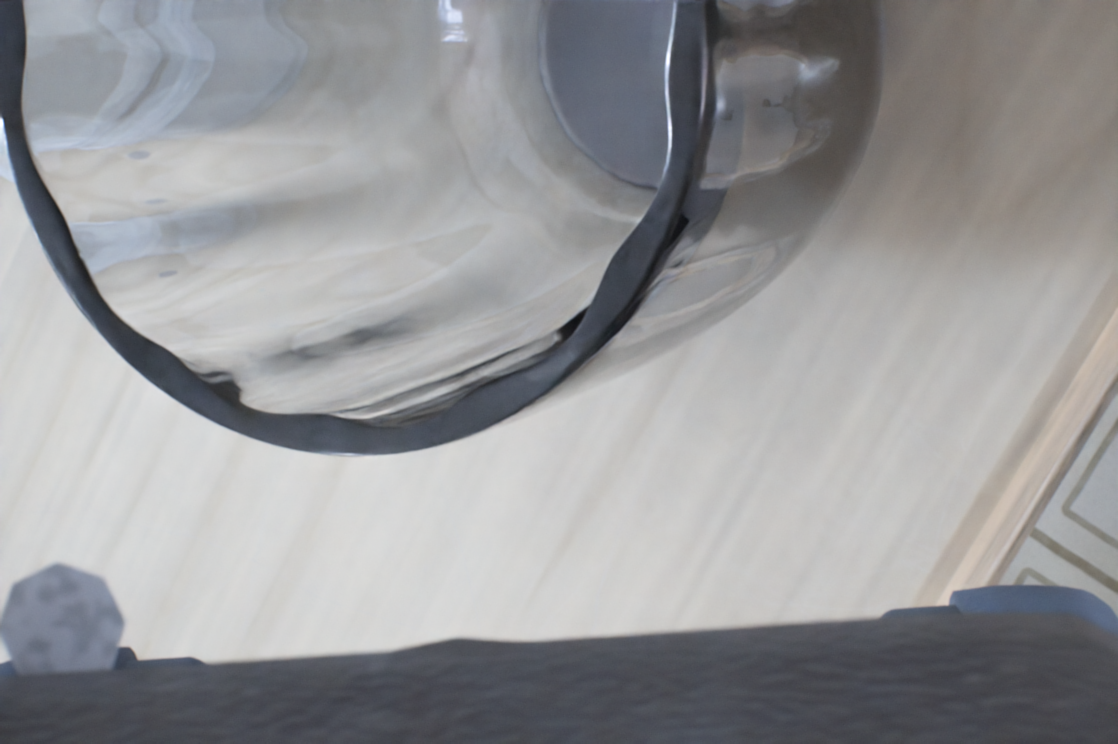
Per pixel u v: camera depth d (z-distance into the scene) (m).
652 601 0.388
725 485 0.381
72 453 0.425
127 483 0.421
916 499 0.369
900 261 0.366
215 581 0.417
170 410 0.416
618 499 0.388
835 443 0.373
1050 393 0.360
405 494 0.402
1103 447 1.112
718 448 0.380
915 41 0.361
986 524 0.367
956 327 0.364
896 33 0.362
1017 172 0.358
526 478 0.393
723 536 0.382
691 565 0.384
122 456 0.421
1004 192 0.359
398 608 0.405
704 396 0.380
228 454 0.413
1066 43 0.353
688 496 0.383
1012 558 0.919
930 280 0.365
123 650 0.120
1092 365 0.360
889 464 0.370
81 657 0.050
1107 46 0.351
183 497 0.417
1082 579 1.123
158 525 0.420
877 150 0.365
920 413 0.368
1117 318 0.357
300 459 0.408
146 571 0.422
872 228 0.367
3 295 0.426
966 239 0.362
